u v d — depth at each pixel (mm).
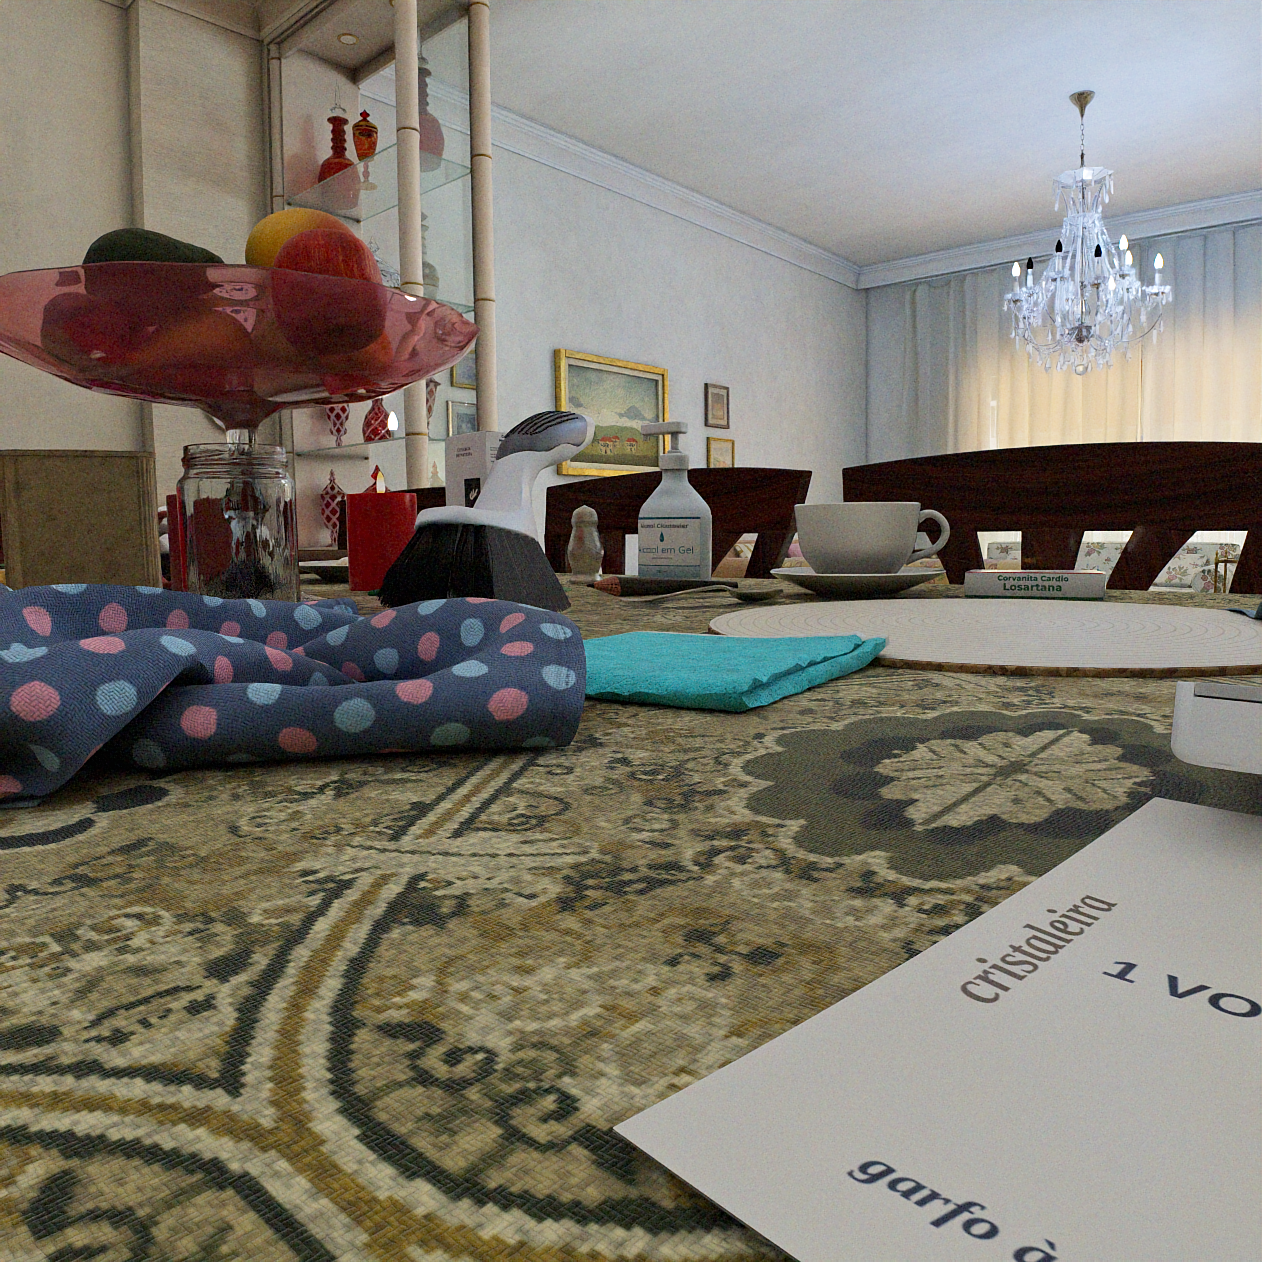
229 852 166
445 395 4486
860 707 292
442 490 1718
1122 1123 83
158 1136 85
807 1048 97
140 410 3403
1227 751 148
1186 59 3989
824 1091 89
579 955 124
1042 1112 85
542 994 114
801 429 7055
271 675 252
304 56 3547
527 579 493
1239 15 3600
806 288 6998
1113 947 120
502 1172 81
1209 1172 76
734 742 247
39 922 134
